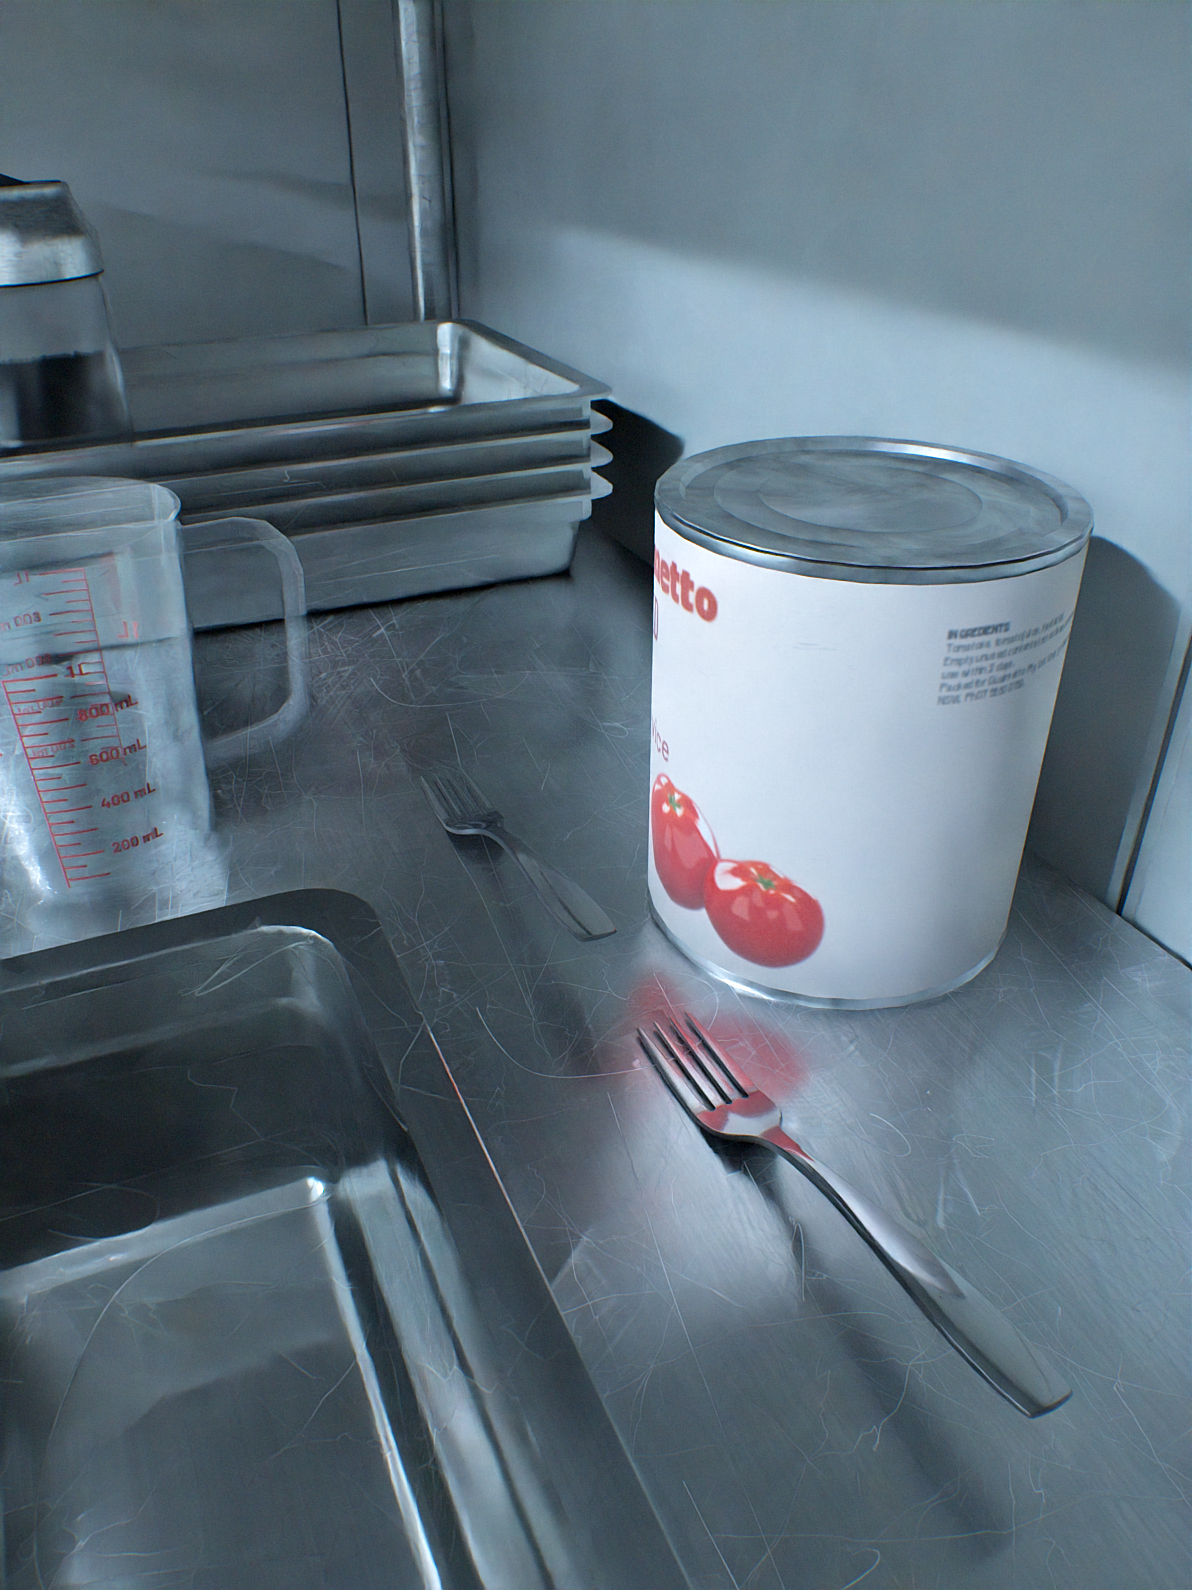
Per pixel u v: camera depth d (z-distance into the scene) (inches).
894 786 15.86
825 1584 10.94
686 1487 11.77
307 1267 13.89
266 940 13.39
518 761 24.44
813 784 16.05
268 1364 12.81
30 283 28.80
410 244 43.87
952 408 22.71
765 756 16.17
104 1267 13.84
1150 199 17.53
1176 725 19.28
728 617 15.59
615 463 37.80
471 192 44.58
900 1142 15.66
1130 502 19.23
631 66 31.20
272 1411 12.34
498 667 28.31
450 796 23.09
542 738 25.27
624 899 20.35
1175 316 17.61
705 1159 15.44
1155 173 17.34
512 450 30.59
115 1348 12.95
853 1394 12.61
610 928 17.34
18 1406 12.34
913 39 21.34
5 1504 11.41
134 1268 13.86
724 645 15.83
